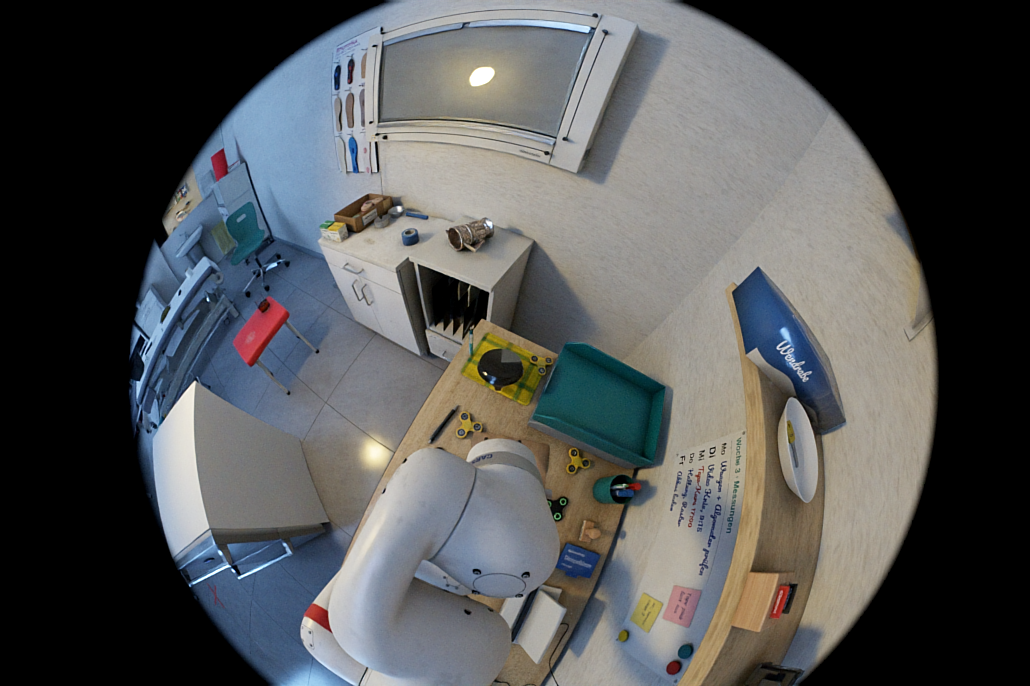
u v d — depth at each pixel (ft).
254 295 4.223
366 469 3.653
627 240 2.630
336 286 5.044
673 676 0.465
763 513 0.372
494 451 0.667
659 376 2.856
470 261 2.672
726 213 1.726
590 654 1.115
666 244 2.430
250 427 1.965
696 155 1.393
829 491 0.452
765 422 0.500
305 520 2.318
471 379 2.327
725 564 0.810
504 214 2.942
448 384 2.251
